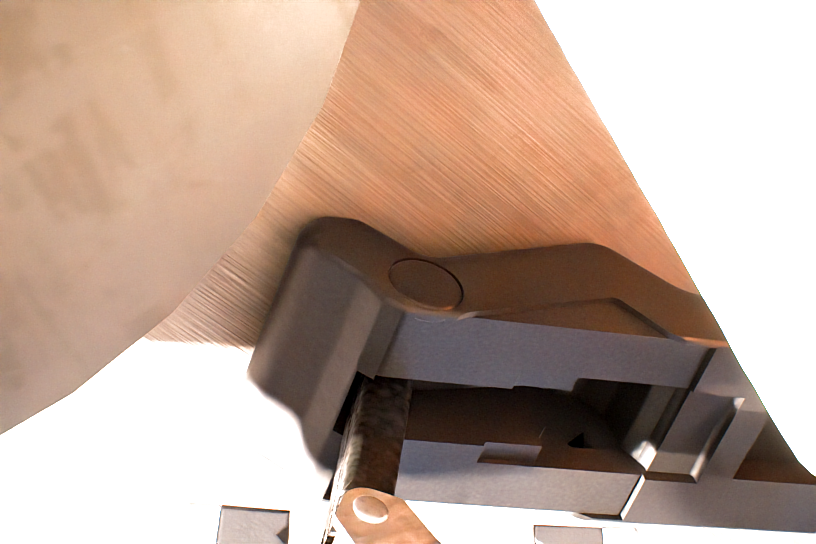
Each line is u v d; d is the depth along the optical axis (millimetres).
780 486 348
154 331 324
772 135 200
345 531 279
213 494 351
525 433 332
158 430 338
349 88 303
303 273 310
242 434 329
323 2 236
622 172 328
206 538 284
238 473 349
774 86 192
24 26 221
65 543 349
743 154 201
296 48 239
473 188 322
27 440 331
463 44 304
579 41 226
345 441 308
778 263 193
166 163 240
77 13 222
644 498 341
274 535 286
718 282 197
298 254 311
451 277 312
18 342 252
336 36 241
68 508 344
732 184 202
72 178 237
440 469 327
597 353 319
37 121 230
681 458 340
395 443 301
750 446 339
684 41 200
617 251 339
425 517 368
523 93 313
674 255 343
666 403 335
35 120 230
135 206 242
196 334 326
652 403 336
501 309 310
